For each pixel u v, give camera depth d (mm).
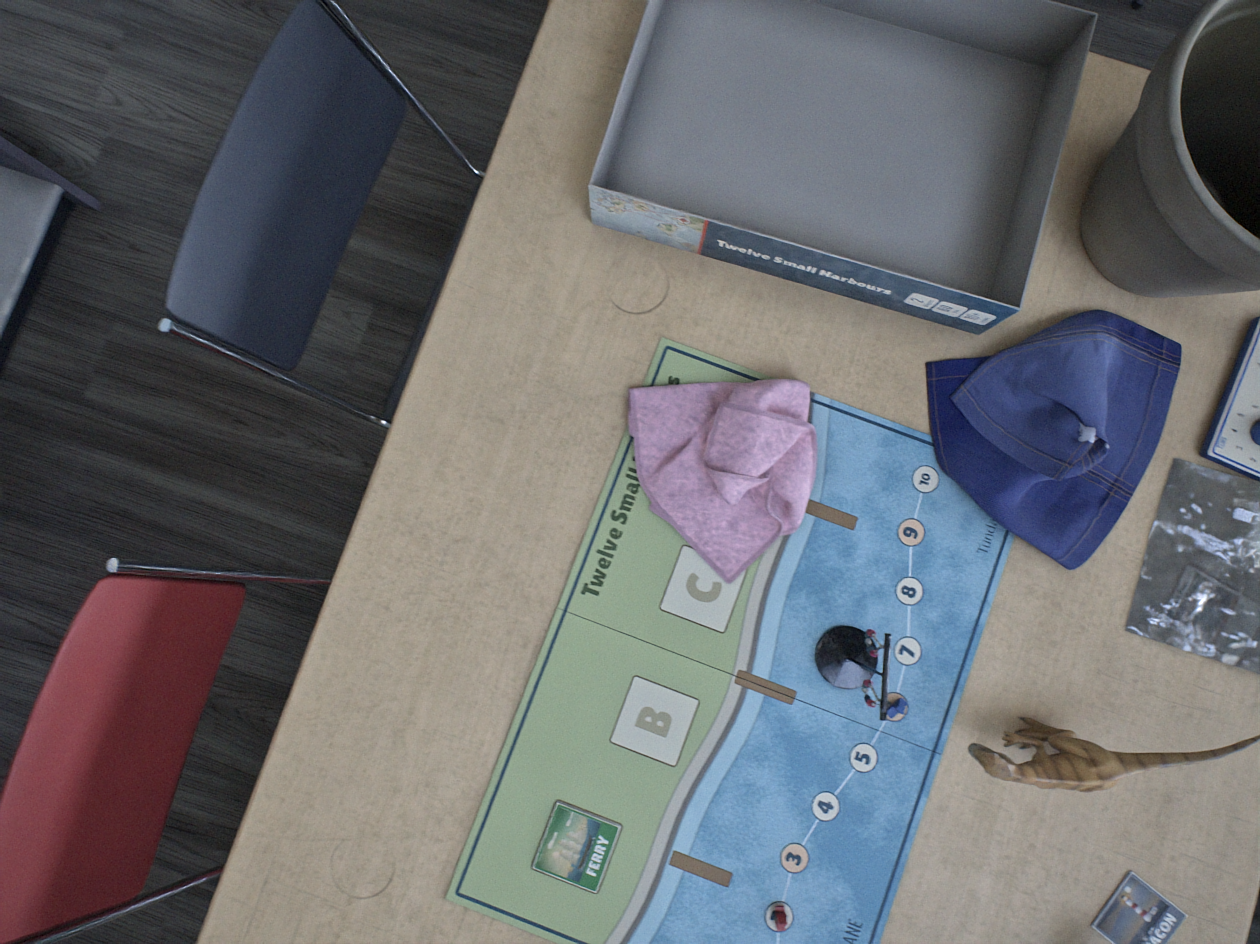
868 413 784
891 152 811
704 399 780
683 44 823
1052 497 774
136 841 862
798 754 751
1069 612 767
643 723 754
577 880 737
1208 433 779
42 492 1529
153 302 1567
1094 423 738
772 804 746
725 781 749
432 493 778
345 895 740
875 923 736
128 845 853
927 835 746
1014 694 759
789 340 794
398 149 1599
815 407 784
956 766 752
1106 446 740
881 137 813
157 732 856
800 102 817
